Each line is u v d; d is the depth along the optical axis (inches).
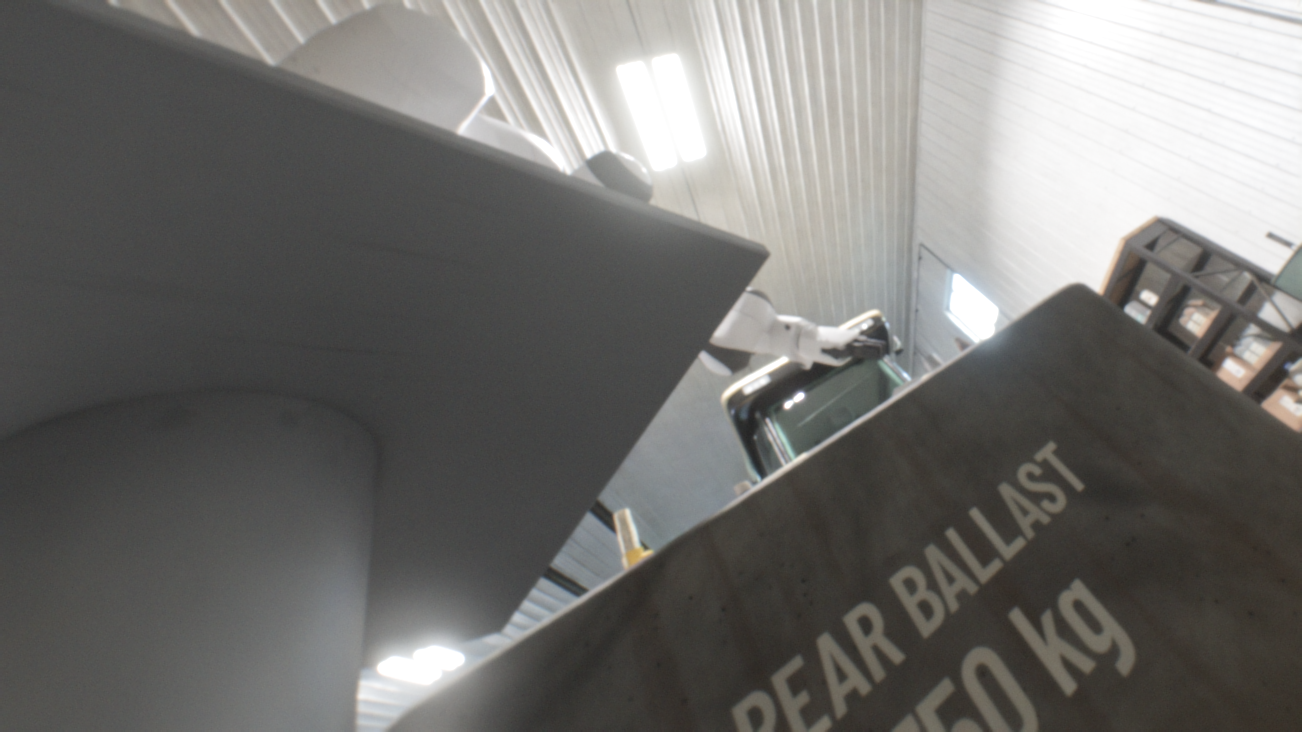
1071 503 17.50
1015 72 210.83
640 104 186.97
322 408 7.01
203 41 4.86
